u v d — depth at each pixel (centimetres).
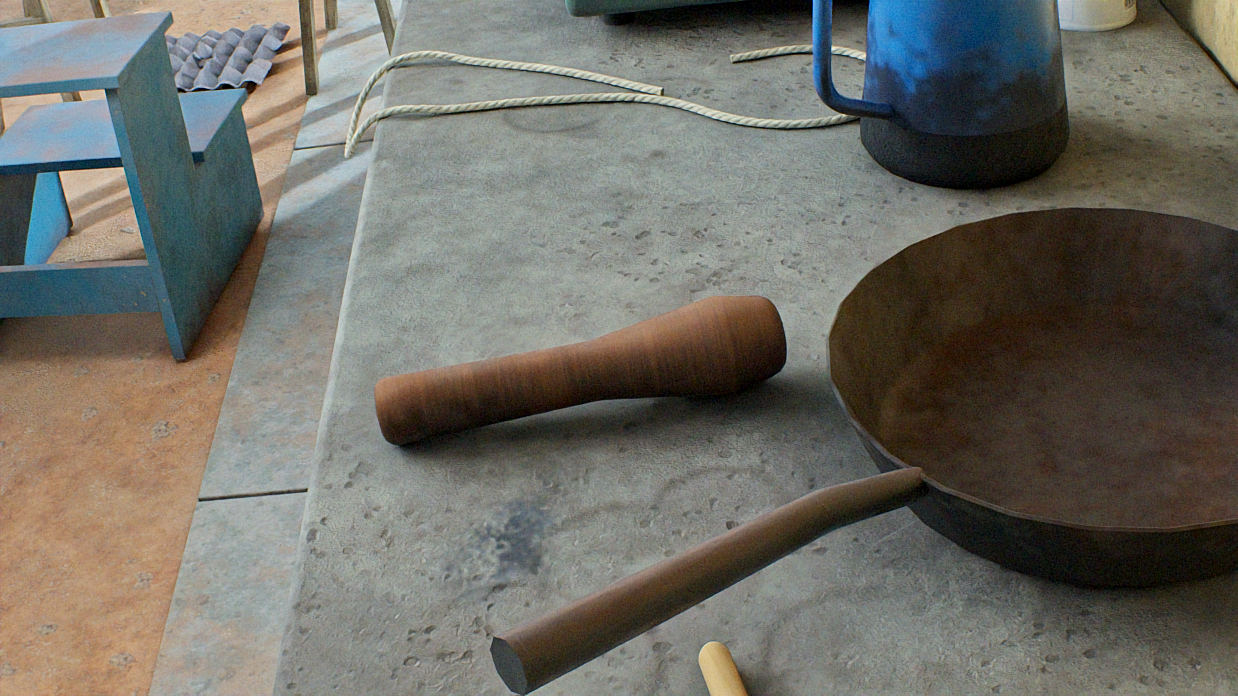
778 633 65.2
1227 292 77.6
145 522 214.7
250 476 219.7
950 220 90.9
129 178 230.6
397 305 89.5
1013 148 92.0
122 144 227.8
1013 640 63.2
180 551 208.8
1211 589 64.1
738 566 59.0
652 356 76.8
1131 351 77.9
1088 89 103.2
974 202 92.4
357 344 86.6
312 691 65.1
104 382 244.8
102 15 349.1
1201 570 63.0
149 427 233.4
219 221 261.4
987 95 90.4
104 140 260.5
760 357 76.9
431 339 86.2
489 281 90.5
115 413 237.4
